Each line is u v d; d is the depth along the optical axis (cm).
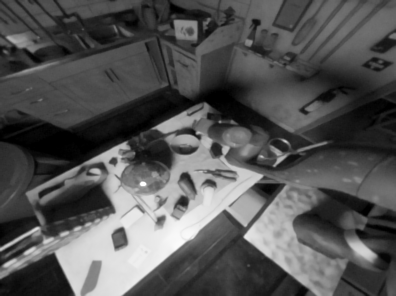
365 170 16.1
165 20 150.3
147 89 195.6
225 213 94.4
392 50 81.0
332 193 146.6
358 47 89.1
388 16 73.8
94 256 53.6
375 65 89.7
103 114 191.3
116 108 196.1
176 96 214.8
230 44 137.1
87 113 169.9
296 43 104.7
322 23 92.0
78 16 126.9
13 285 107.3
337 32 90.4
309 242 50.7
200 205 63.1
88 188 63.1
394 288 27.4
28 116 151.7
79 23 137.1
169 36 135.7
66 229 38.0
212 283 110.6
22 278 110.7
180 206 56.1
